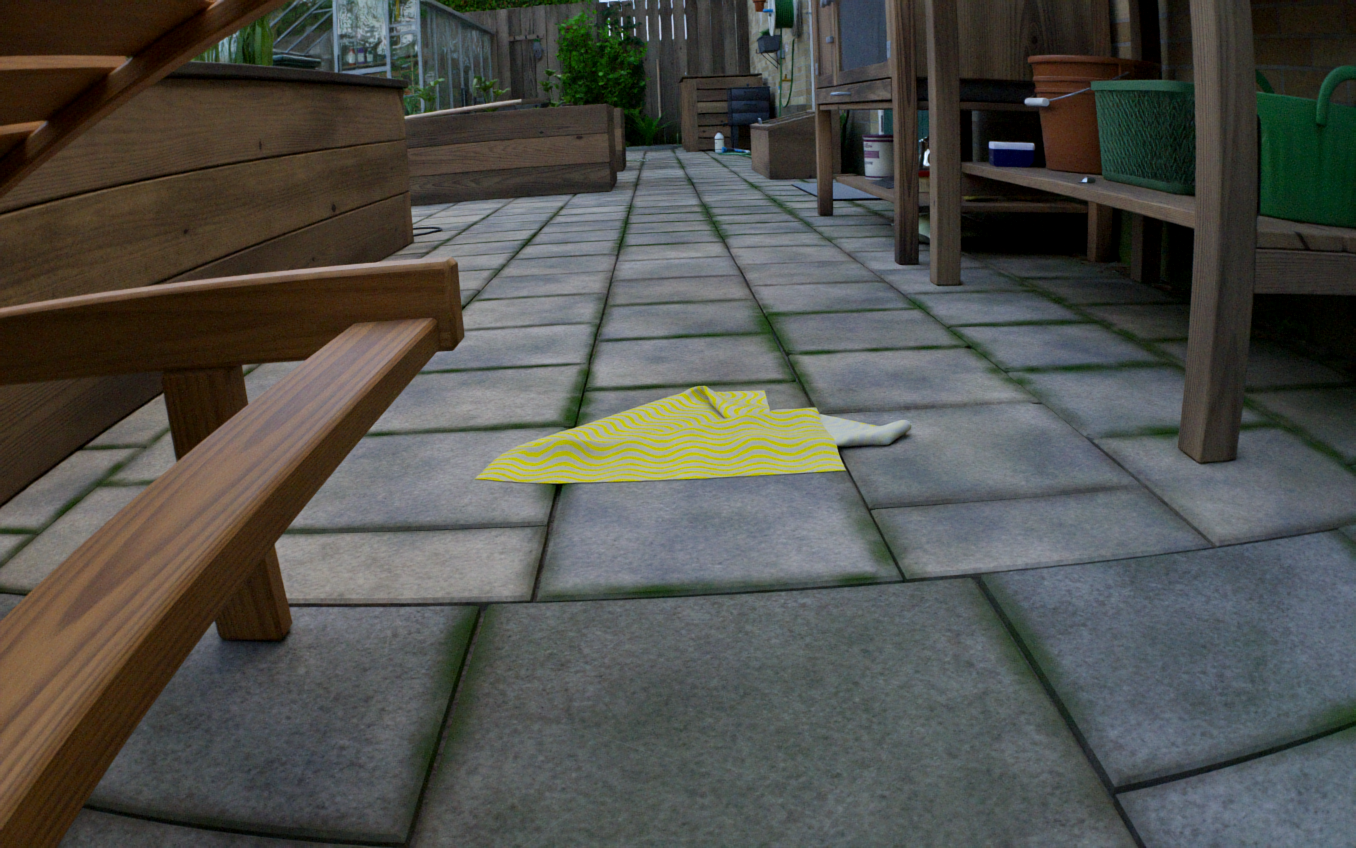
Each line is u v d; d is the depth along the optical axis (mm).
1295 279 894
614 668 656
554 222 3504
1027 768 520
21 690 192
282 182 1987
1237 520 813
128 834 457
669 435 1090
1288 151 948
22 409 1018
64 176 1109
